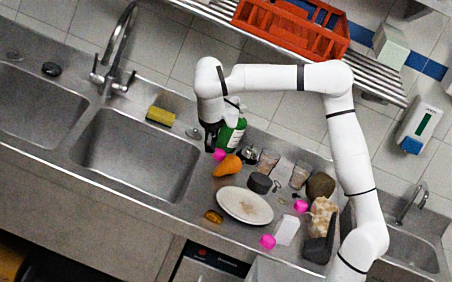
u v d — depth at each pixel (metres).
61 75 2.539
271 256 2.165
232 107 1.941
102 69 2.575
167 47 2.559
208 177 2.402
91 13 2.506
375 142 2.710
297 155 2.714
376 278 2.529
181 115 2.649
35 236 2.153
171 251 2.188
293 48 2.179
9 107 2.495
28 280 2.492
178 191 2.603
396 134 2.665
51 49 2.543
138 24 2.524
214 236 2.135
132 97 2.620
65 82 2.508
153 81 2.613
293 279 2.075
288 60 2.578
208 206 2.247
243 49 2.562
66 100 2.489
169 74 2.602
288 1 2.489
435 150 2.722
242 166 2.579
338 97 1.846
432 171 2.758
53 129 2.529
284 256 2.199
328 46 2.178
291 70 1.772
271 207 2.421
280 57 2.574
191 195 2.256
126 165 2.586
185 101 2.626
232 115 1.930
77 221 2.128
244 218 2.260
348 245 1.808
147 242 2.156
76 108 2.500
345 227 2.687
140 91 2.610
